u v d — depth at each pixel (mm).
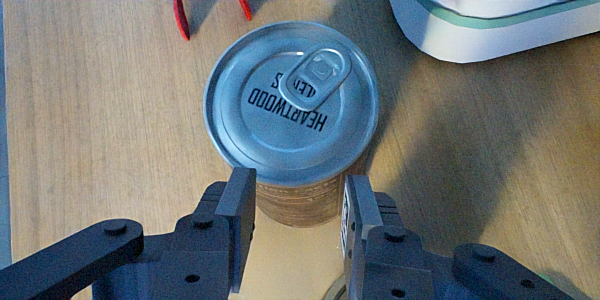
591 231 296
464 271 103
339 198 255
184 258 89
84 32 362
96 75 351
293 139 208
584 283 288
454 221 304
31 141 340
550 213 301
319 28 221
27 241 321
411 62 336
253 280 303
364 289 83
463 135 318
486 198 306
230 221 121
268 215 301
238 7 358
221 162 326
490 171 311
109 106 343
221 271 86
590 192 302
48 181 331
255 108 213
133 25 360
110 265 100
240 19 355
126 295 107
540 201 303
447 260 114
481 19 274
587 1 276
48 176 332
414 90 330
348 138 205
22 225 324
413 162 316
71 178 331
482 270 101
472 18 273
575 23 301
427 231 303
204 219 112
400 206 309
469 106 324
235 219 121
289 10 354
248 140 208
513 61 330
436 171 313
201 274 85
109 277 105
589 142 311
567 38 320
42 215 325
